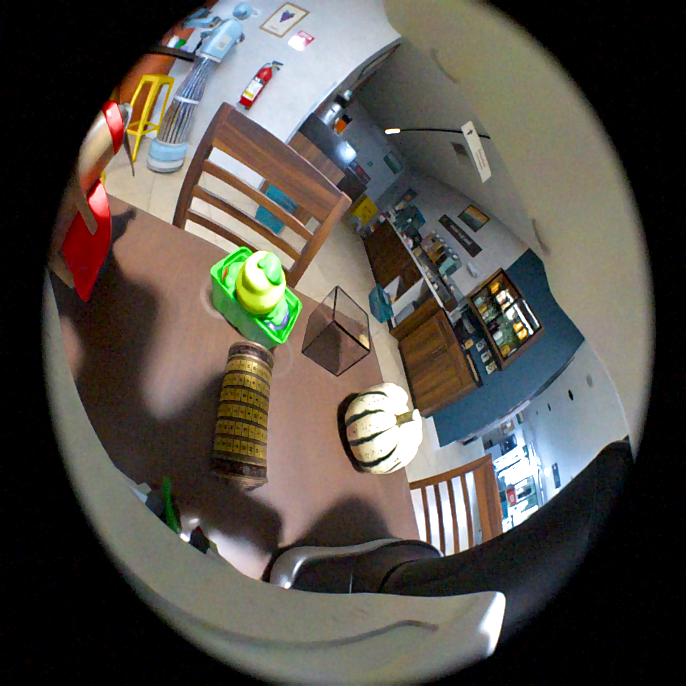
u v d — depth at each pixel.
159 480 0.062
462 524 1.704
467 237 2.705
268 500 0.131
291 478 0.163
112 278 0.069
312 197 0.390
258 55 0.526
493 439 6.215
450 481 0.515
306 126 1.233
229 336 0.189
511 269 1.923
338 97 1.420
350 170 4.951
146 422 0.075
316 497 0.169
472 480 2.938
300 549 0.110
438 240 3.268
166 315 0.129
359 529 0.176
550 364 1.186
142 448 0.062
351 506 0.191
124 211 0.082
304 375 0.254
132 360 0.081
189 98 0.405
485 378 1.879
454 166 2.529
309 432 0.213
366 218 5.739
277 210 0.387
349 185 5.307
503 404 1.572
